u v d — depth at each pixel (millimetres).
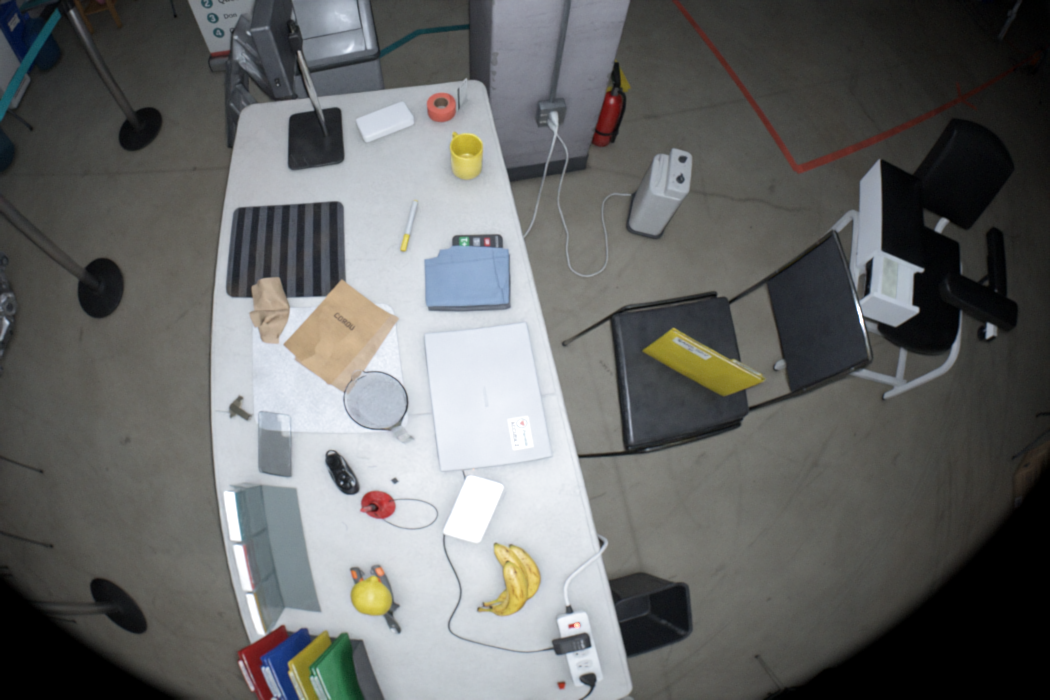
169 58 2572
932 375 799
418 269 987
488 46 1530
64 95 2302
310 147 1213
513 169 1962
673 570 745
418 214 1091
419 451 684
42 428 828
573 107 1748
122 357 1249
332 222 1061
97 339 1271
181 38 2714
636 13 2906
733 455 1069
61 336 1216
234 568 398
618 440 1196
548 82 1628
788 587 494
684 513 930
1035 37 3233
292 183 1139
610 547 873
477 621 377
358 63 1663
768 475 963
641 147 2146
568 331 1527
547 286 1665
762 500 886
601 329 1525
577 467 654
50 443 792
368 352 834
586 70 1620
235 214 1055
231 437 648
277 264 968
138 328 1367
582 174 2043
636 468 1105
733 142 2150
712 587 634
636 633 487
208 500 899
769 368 1307
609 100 1970
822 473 884
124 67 2508
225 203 1081
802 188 1917
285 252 993
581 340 1497
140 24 2840
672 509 954
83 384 1090
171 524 759
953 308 806
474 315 910
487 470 656
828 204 1831
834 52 2684
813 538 652
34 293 1318
